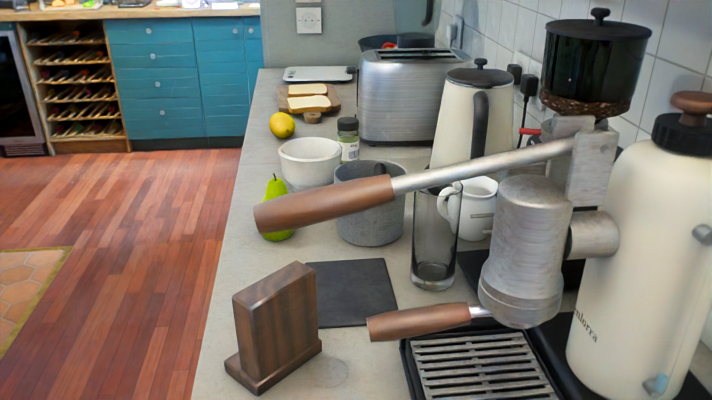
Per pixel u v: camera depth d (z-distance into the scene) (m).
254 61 3.392
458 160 0.976
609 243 0.462
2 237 2.629
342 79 1.717
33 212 2.857
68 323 2.068
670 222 0.427
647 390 0.491
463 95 0.937
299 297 0.591
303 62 1.919
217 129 3.560
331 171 1.000
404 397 0.593
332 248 0.863
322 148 1.069
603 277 0.487
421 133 1.232
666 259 0.441
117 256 2.484
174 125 3.515
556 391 0.549
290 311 0.586
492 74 0.949
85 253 2.506
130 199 2.993
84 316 2.106
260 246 0.867
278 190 0.854
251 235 0.898
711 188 0.417
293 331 0.601
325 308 0.721
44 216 2.818
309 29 1.859
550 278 0.461
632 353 0.488
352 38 1.901
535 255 0.446
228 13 3.219
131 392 1.766
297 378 0.617
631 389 0.504
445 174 0.430
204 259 2.465
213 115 3.515
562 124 0.447
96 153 3.584
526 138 1.169
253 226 0.924
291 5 1.828
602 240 0.460
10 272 2.367
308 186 0.999
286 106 1.460
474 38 1.475
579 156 0.419
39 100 3.378
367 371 0.627
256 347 0.564
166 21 3.225
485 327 0.630
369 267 0.807
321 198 0.423
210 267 2.409
